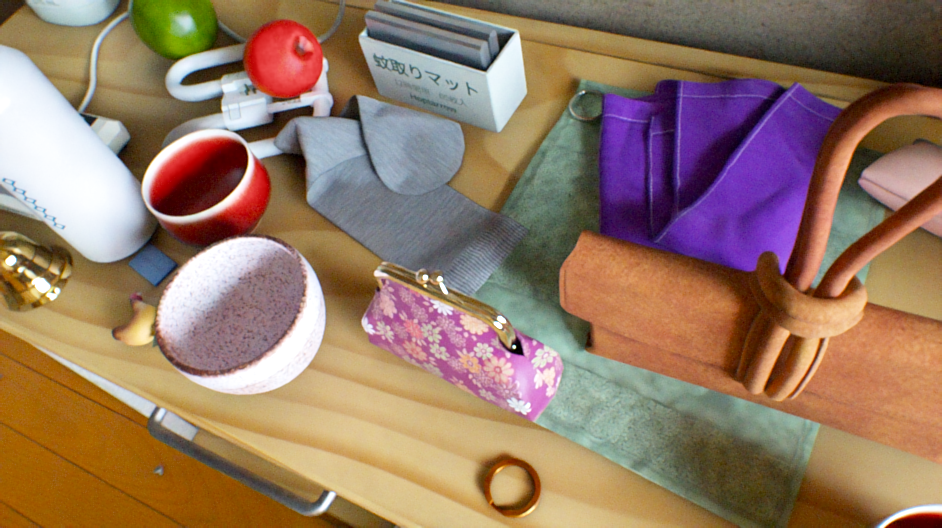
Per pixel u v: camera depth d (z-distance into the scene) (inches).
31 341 20.17
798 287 11.08
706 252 16.59
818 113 18.98
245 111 22.50
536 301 17.83
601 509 15.07
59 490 47.65
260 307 18.51
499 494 15.59
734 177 17.72
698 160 18.59
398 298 15.33
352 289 19.15
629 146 19.54
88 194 18.78
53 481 48.08
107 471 47.82
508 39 20.51
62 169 17.90
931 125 18.90
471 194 20.22
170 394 18.33
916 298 16.41
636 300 13.50
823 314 10.64
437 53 20.19
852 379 12.62
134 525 45.46
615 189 18.66
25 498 47.75
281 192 21.47
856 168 18.37
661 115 19.84
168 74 23.97
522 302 17.88
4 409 51.86
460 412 16.76
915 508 12.14
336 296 19.11
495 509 15.35
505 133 21.25
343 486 16.27
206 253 17.13
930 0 18.39
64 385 52.17
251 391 16.16
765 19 20.95
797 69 20.72
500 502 15.49
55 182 17.99
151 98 24.88
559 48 22.83
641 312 13.77
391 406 17.13
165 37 23.77
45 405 51.46
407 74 21.30
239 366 15.18
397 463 16.35
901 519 13.04
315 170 20.36
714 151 18.58
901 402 12.54
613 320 14.48
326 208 20.72
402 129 21.10
